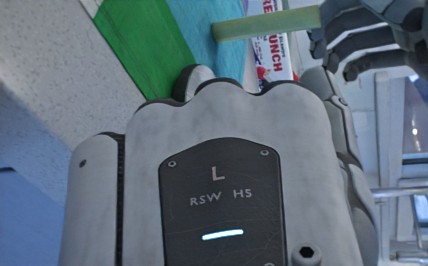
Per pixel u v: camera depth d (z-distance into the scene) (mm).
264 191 83
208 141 98
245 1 427
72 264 80
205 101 111
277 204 80
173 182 89
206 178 88
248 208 79
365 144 1107
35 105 135
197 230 77
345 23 323
